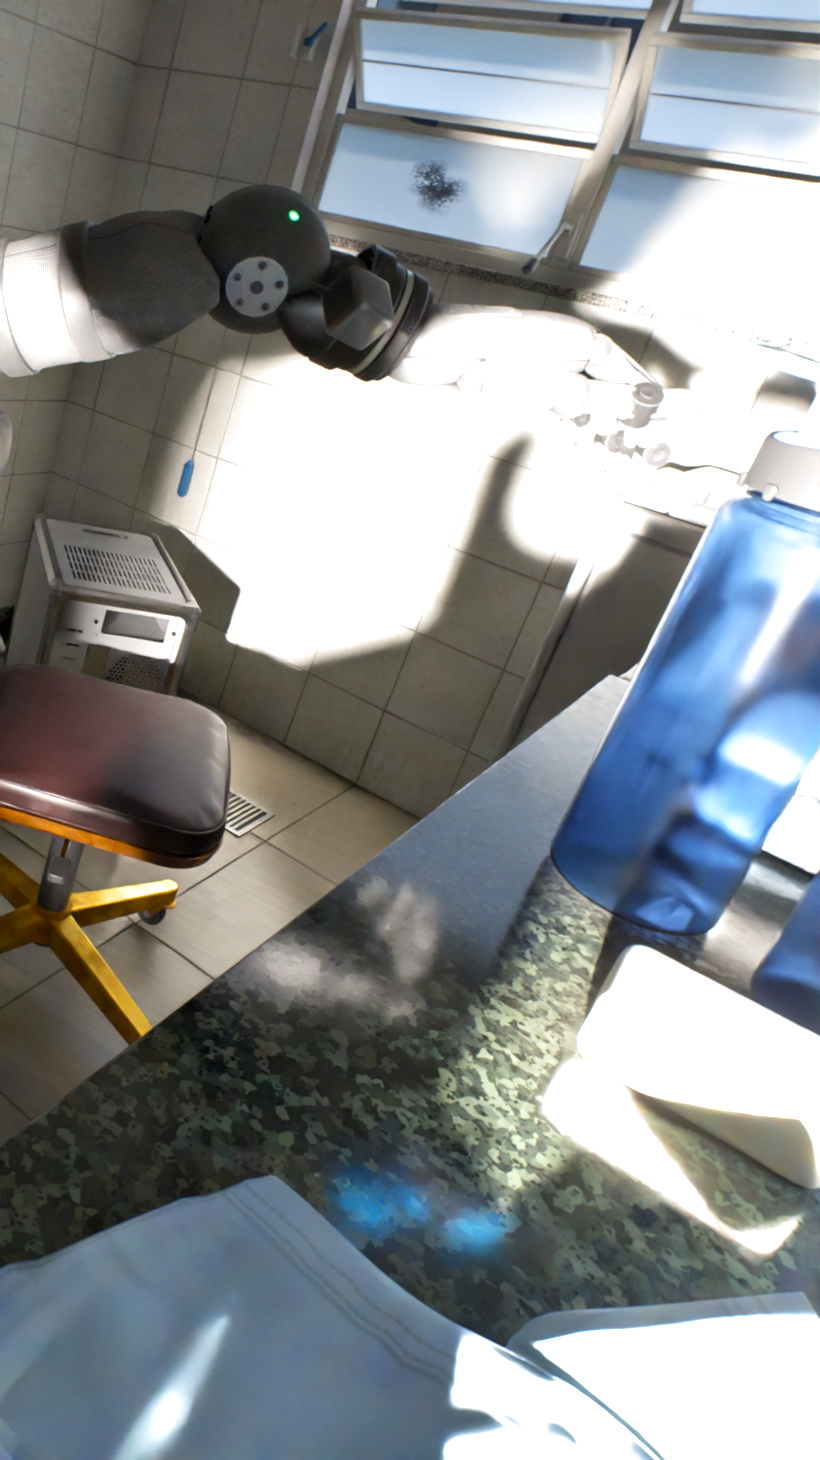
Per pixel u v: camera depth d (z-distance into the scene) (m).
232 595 2.565
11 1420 0.216
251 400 2.427
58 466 2.851
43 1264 0.249
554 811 0.534
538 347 0.521
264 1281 0.256
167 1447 0.217
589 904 0.457
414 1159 0.305
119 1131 0.291
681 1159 0.328
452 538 2.185
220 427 2.495
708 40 1.735
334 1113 0.314
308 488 2.376
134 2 2.360
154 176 2.481
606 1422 0.224
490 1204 0.296
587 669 1.406
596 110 1.942
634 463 0.552
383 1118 0.317
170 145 2.437
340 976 0.375
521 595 2.113
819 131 1.733
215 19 2.304
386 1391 0.235
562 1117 0.334
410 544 2.245
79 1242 0.257
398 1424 0.227
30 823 1.313
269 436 2.415
